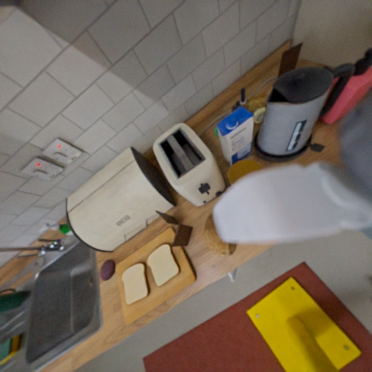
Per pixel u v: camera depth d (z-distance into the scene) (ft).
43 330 2.101
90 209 1.636
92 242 1.702
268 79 2.067
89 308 2.366
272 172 0.338
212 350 3.311
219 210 0.435
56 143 1.512
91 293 2.464
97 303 1.732
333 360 2.588
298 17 1.779
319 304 2.942
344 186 0.372
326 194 0.361
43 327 2.119
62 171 1.801
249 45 1.757
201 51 1.554
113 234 1.721
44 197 1.951
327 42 1.696
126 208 1.607
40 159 1.554
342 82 1.079
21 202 1.844
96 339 1.574
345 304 2.820
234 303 3.499
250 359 3.020
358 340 2.590
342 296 2.875
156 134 2.065
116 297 1.675
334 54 1.710
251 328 3.198
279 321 3.043
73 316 2.426
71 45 1.097
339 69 0.984
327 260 3.159
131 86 1.482
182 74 1.634
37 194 1.868
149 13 1.167
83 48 1.136
